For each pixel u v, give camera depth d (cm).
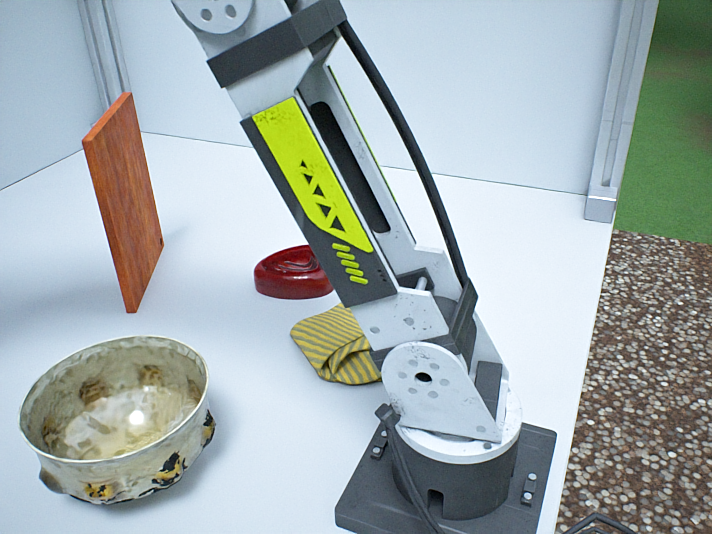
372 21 94.7
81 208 95.6
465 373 41.7
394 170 104.5
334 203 37.5
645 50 79.2
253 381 62.9
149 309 73.4
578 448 166.9
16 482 53.2
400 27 93.6
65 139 111.7
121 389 57.4
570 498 154.1
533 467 51.3
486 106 94.4
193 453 49.9
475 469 44.5
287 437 56.6
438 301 45.2
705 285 227.9
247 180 102.6
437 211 44.5
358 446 55.6
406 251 44.7
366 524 47.3
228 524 49.3
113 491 46.3
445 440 45.4
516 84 91.2
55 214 94.1
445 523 47.2
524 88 91.1
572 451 166.2
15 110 101.6
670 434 170.2
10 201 98.2
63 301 75.2
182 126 118.1
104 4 109.5
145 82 116.3
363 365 62.8
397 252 44.9
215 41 34.8
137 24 110.8
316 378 63.0
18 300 75.6
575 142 92.1
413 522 47.3
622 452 165.5
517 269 78.7
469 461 44.0
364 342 65.1
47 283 78.5
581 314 70.7
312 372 63.8
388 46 95.6
